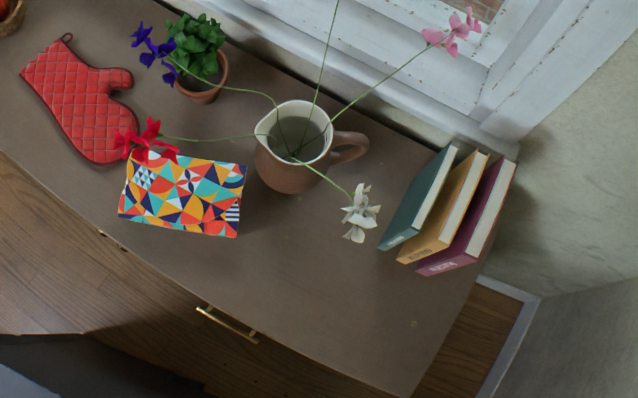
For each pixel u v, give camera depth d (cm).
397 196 88.7
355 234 51.1
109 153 91.6
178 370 136.5
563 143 71.7
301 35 91.8
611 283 98.2
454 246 66.4
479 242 61.7
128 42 107.9
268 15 94.3
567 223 89.1
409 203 77.6
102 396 77.1
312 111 79.6
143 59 62.5
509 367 120.2
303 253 83.5
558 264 106.8
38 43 107.9
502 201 64.5
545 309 125.9
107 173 92.1
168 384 112.1
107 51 106.7
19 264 155.4
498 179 66.7
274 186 82.4
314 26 89.1
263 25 93.1
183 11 114.1
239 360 138.8
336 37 87.8
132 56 106.1
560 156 74.6
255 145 95.3
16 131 96.4
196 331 144.8
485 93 76.8
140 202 81.3
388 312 76.4
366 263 81.9
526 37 65.4
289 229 86.1
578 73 58.0
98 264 157.4
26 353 84.6
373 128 96.5
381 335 74.0
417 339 72.9
